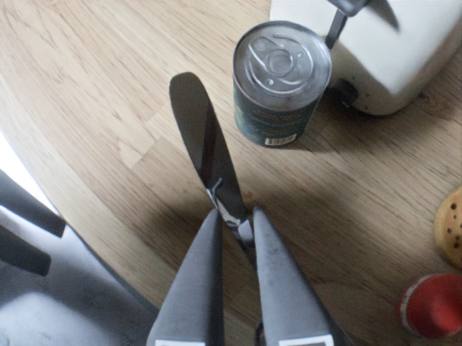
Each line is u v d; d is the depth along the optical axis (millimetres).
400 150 357
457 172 351
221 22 401
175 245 288
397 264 301
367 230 315
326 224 315
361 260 301
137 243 282
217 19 402
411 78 293
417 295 252
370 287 288
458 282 248
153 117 342
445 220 308
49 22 373
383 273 296
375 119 370
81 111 332
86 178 302
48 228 160
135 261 273
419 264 302
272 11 362
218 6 410
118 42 374
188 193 313
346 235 311
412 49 262
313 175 336
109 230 283
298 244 303
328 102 373
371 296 284
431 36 247
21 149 300
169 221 298
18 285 286
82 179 301
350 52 304
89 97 341
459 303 232
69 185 295
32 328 259
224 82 369
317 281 288
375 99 330
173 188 312
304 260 296
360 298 282
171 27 391
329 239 308
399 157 353
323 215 319
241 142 343
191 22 397
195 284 134
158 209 301
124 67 362
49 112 325
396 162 351
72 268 320
